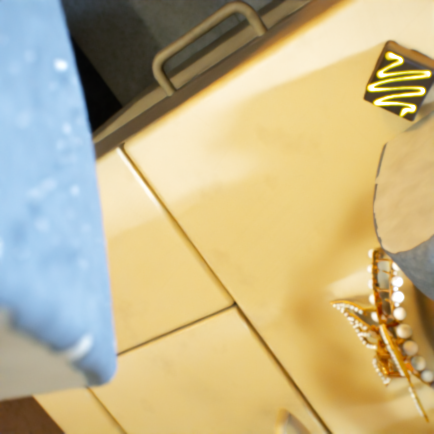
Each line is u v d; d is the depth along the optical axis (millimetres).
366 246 420
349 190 406
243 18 953
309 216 423
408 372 407
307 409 501
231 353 498
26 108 52
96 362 75
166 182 444
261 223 436
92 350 69
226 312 482
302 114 393
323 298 448
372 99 357
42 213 51
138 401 554
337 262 432
